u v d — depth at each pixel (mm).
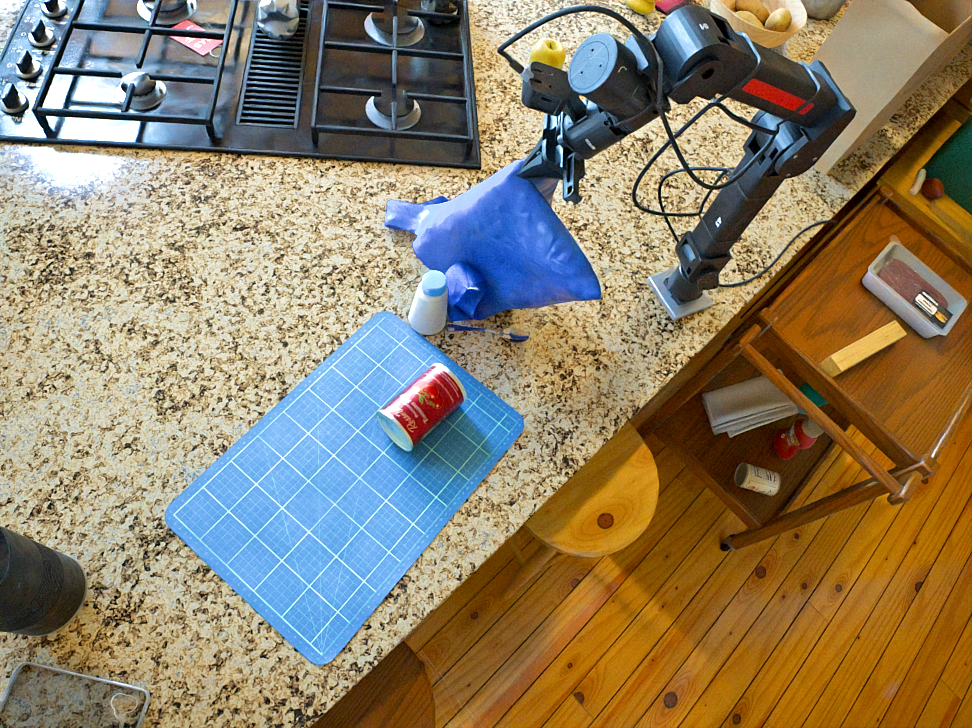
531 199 807
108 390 887
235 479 860
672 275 1110
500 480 927
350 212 1103
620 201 1226
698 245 992
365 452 910
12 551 604
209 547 814
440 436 940
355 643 795
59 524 796
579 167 734
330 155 1144
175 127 1116
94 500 817
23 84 1104
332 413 928
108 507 816
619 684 1674
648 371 1058
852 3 1147
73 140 1064
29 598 640
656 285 1129
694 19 607
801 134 771
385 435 926
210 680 747
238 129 1138
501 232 877
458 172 1189
